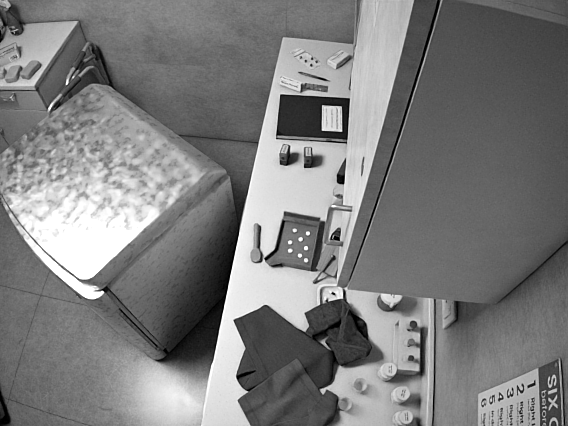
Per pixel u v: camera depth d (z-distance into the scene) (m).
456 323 1.008
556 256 0.598
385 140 0.459
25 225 1.324
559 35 0.307
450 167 0.476
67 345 2.062
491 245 0.608
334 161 1.552
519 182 0.478
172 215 1.405
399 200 0.546
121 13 2.006
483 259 0.648
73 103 1.616
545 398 0.543
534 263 0.638
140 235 1.318
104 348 2.064
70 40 2.020
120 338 2.095
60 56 1.962
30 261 2.307
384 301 1.211
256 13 1.944
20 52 1.931
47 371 1.984
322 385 1.143
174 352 2.067
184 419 1.898
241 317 1.249
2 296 2.186
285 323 1.214
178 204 1.397
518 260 0.636
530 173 0.461
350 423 1.096
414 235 0.614
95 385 1.963
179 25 2.048
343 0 1.823
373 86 0.557
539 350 0.602
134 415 1.897
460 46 0.340
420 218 0.574
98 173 1.433
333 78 1.782
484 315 0.847
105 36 2.142
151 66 2.304
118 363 2.027
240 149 2.730
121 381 1.981
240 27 2.024
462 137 0.433
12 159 1.471
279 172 1.525
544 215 0.525
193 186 1.410
